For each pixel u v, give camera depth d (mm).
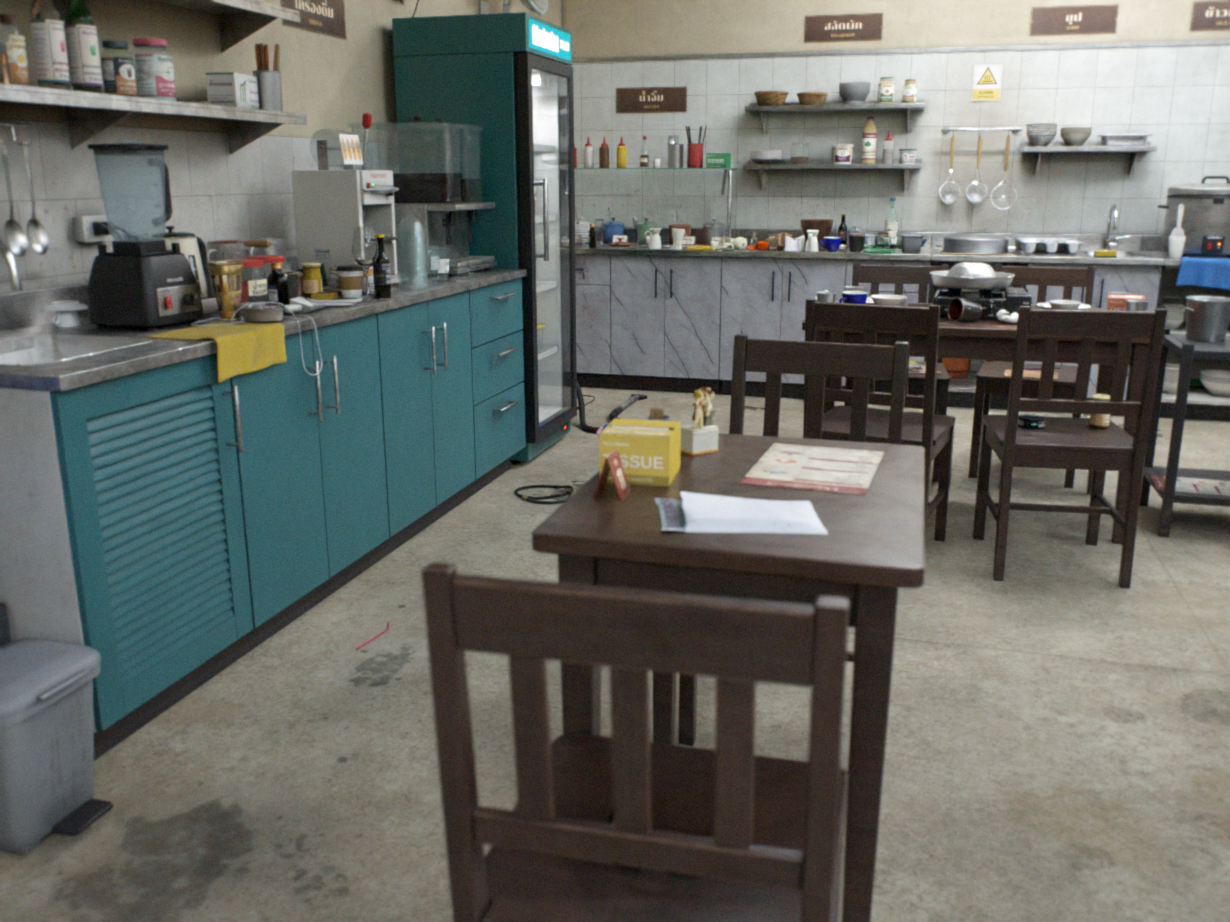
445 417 3864
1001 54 5995
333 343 3084
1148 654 2884
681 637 1007
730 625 991
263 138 3721
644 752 1067
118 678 2316
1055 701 2627
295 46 3876
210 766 2339
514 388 4516
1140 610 3178
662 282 6215
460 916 1184
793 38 6278
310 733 2478
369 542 3373
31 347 2614
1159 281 5512
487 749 2409
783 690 2686
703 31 6405
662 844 1097
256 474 2761
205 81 3408
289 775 2304
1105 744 2426
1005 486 3349
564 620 1031
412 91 4475
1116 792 2236
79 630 2223
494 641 1059
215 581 2632
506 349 4396
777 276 6028
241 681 2734
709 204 6636
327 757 2376
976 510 3777
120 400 2266
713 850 1085
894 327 3274
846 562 1441
